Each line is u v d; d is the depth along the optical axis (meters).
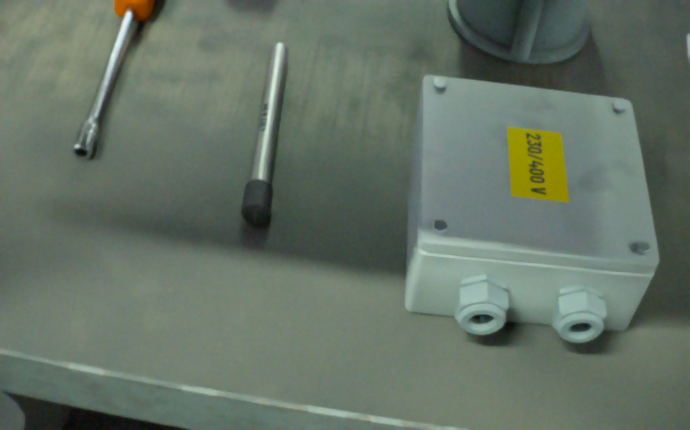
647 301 0.558
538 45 0.678
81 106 0.623
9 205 0.567
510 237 0.504
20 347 0.507
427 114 0.556
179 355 0.513
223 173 0.596
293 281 0.549
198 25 0.681
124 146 0.604
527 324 0.543
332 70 0.661
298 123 0.627
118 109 0.623
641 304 0.557
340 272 0.556
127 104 0.627
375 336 0.531
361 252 0.566
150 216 0.570
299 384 0.508
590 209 0.521
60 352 0.508
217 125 0.621
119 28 0.651
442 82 0.570
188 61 0.657
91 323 0.521
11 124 0.609
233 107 0.632
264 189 0.571
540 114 0.564
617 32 0.715
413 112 0.641
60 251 0.549
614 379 0.523
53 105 0.622
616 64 0.691
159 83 0.641
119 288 0.537
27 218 0.562
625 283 0.512
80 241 0.555
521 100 0.570
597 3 0.736
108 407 0.486
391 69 0.666
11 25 0.669
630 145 0.554
